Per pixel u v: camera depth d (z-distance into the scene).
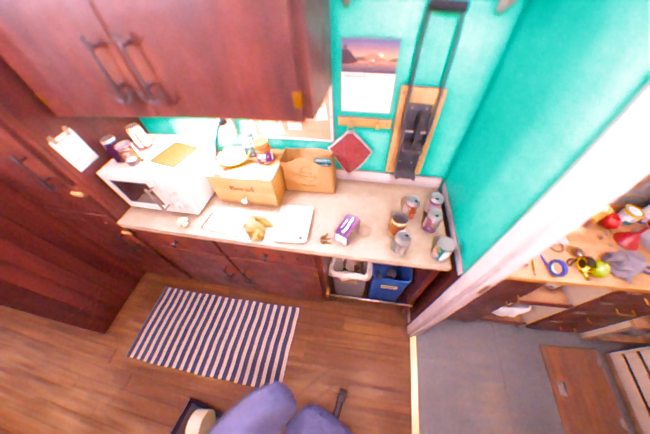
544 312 1.335
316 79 0.640
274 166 1.057
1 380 1.304
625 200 1.066
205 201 1.127
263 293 1.753
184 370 1.408
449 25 0.676
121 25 0.506
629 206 1.044
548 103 0.505
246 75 0.577
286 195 1.190
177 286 1.785
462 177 0.969
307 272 1.211
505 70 0.697
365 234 1.027
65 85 0.658
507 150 0.659
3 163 0.826
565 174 0.432
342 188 1.220
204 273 1.529
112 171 0.946
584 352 1.435
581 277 0.895
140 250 1.282
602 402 1.249
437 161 1.094
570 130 0.439
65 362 1.403
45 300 1.173
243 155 1.044
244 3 0.452
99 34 0.526
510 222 0.614
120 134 1.052
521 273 0.915
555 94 0.485
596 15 0.383
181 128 1.155
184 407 1.262
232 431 0.552
